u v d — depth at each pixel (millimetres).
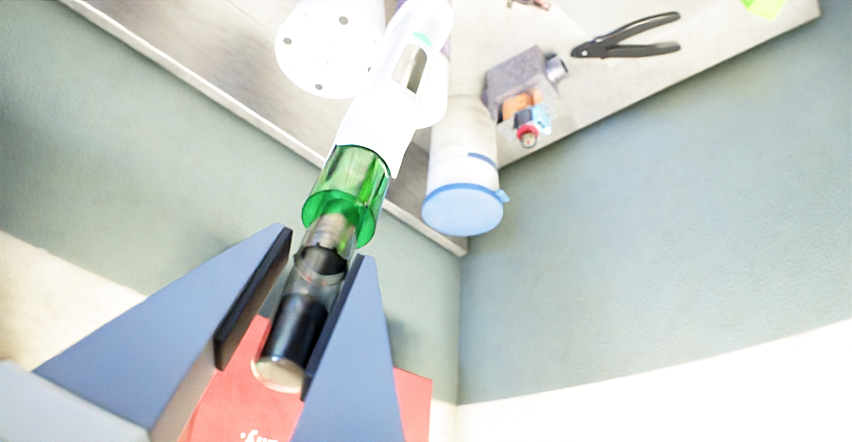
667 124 511
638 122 542
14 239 260
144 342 67
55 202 290
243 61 445
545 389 475
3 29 282
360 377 76
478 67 520
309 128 486
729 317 377
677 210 459
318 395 71
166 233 352
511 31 477
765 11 320
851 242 323
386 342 83
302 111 486
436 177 497
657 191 485
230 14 450
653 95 542
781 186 388
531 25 469
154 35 372
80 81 327
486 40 489
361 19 336
